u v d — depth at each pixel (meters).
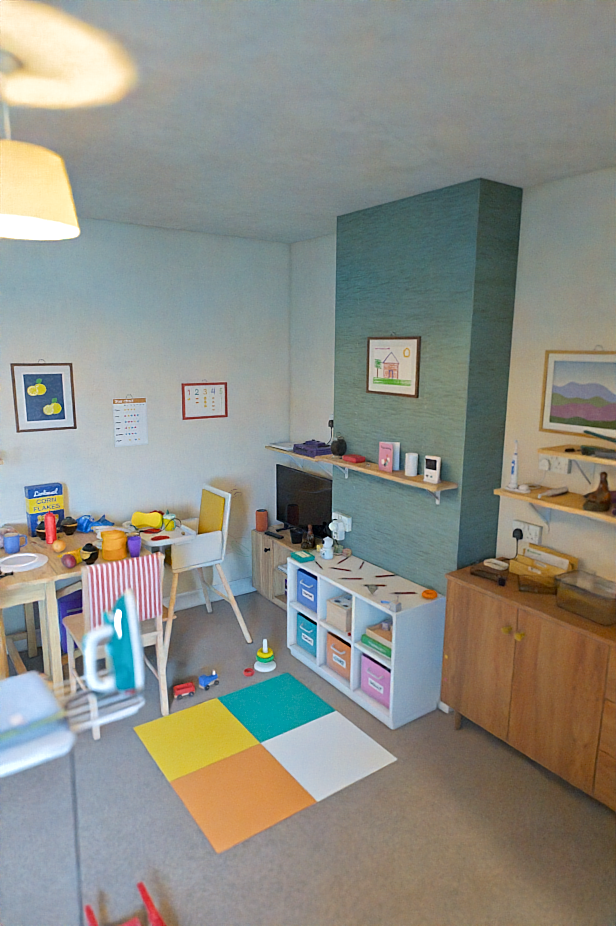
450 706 2.881
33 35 1.424
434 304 2.862
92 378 3.644
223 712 3.060
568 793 2.530
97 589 2.703
